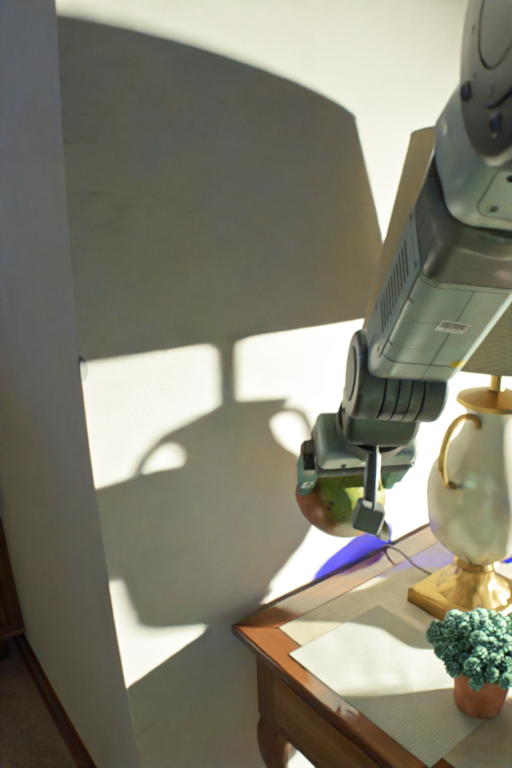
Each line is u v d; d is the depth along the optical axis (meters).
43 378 0.761
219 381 0.735
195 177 0.652
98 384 0.639
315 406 0.844
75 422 0.677
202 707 0.845
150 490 0.709
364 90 0.771
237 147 0.675
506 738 0.595
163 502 0.724
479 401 0.720
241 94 0.661
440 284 0.304
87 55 0.547
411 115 0.835
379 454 0.517
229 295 0.716
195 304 0.690
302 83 0.708
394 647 0.752
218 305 0.710
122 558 0.705
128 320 0.644
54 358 0.700
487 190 0.222
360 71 0.760
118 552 0.700
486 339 0.567
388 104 0.803
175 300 0.673
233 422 0.762
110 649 0.772
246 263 0.720
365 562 0.954
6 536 1.347
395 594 0.866
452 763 0.570
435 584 0.840
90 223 0.592
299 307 0.786
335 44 0.725
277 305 0.764
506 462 0.713
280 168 0.718
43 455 0.845
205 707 0.849
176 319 0.680
